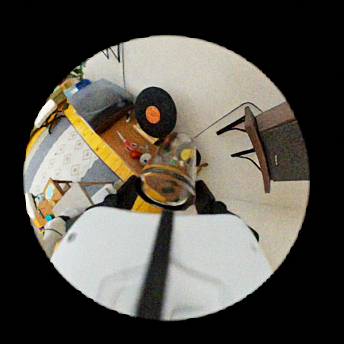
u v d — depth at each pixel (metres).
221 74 0.114
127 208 0.074
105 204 0.051
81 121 0.874
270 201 0.305
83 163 0.926
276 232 0.181
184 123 0.424
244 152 0.294
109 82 0.346
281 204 0.229
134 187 0.090
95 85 0.373
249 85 0.088
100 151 1.041
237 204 0.586
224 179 0.567
